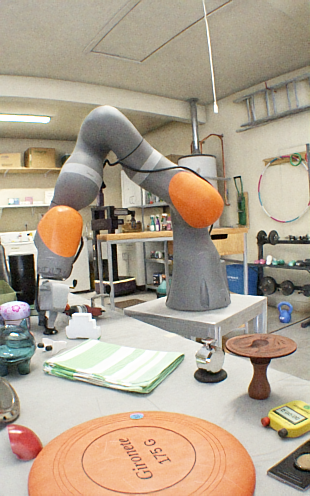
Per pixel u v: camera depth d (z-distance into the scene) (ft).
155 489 0.886
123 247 18.813
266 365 1.566
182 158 13.882
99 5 6.860
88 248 18.694
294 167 11.478
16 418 1.461
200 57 10.100
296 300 11.924
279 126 11.773
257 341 1.668
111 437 1.193
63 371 1.947
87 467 1.001
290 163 11.600
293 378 1.768
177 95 13.549
